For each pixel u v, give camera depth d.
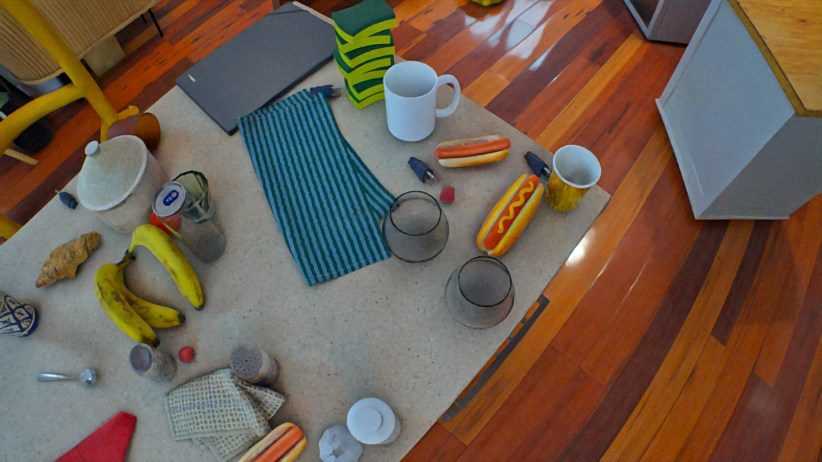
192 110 0.839
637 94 2.068
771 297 1.598
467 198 0.750
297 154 0.784
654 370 1.488
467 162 0.752
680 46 2.276
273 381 0.619
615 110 2.013
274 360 0.618
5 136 1.499
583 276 1.651
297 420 0.595
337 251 0.698
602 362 1.508
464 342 0.648
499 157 0.754
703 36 1.511
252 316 0.660
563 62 2.144
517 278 0.691
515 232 0.681
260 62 0.876
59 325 0.638
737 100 1.362
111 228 0.722
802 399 1.400
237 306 0.666
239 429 0.575
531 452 1.378
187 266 0.646
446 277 0.691
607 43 2.233
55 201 0.749
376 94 0.825
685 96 1.737
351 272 0.693
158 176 0.716
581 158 0.699
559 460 1.362
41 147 1.918
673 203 1.795
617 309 1.593
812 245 1.710
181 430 0.573
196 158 0.786
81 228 0.722
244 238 0.716
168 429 0.577
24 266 0.685
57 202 0.748
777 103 1.149
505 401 1.456
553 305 1.603
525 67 2.116
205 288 0.678
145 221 0.715
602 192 0.759
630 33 2.290
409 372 0.629
